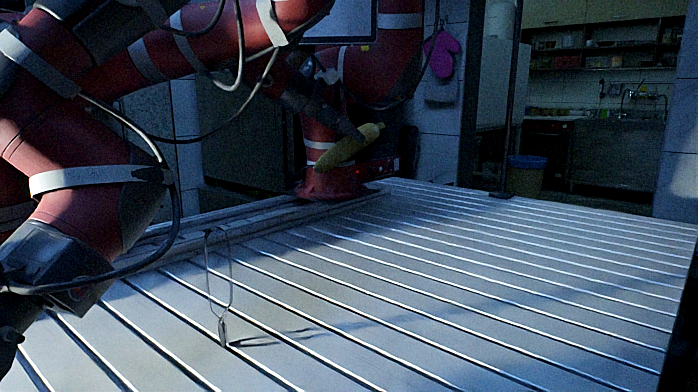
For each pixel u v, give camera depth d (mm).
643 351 551
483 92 3929
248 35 672
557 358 536
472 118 2534
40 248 384
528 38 5564
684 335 1527
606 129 4671
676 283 745
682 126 1802
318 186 1183
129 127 793
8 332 364
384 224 1064
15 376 498
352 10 1095
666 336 584
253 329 598
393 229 1029
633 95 4901
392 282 750
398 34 972
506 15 5428
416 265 817
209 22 673
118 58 702
